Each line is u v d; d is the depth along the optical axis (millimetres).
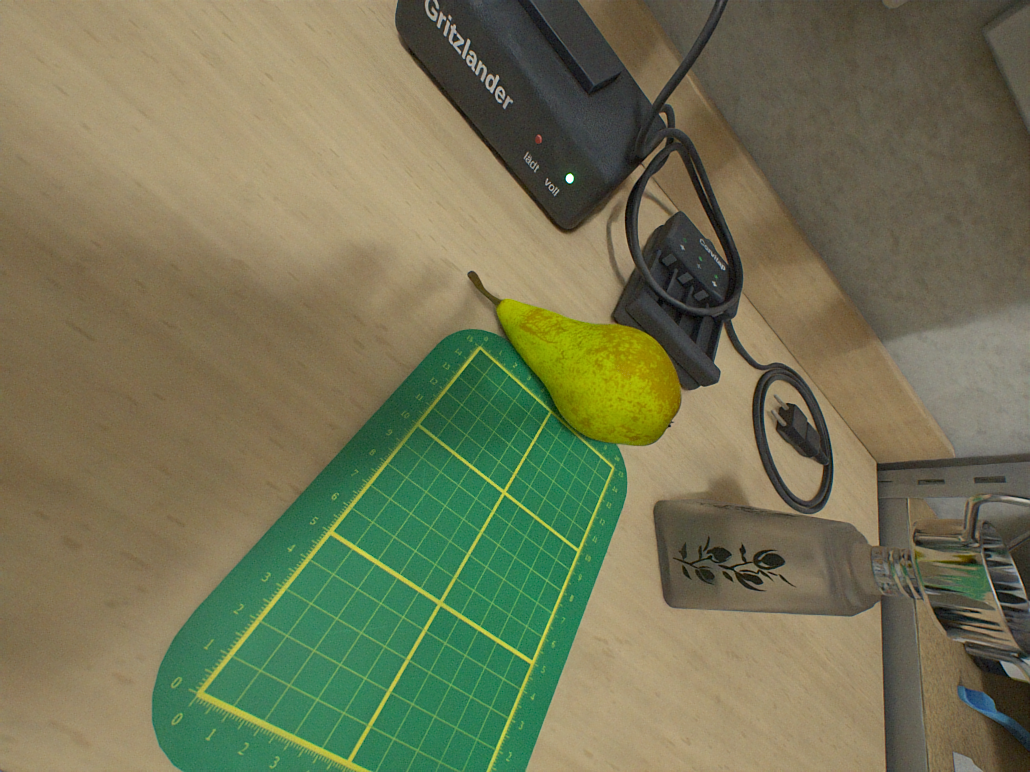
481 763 132
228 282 133
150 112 134
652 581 199
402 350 160
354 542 129
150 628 102
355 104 181
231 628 108
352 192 168
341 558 126
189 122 140
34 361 104
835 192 277
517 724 141
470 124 219
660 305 237
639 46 259
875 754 263
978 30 200
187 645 102
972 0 195
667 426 156
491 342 182
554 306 215
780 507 284
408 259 173
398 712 123
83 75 127
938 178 246
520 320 172
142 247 123
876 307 318
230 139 146
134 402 112
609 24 259
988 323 288
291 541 120
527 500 169
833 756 239
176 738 97
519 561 159
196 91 144
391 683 124
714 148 280
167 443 113
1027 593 459
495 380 177
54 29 126
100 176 122
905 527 360
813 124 257
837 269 312
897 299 306
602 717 163
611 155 193
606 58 206
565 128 187
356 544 130
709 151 283
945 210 255
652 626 191
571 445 191
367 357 152
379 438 143
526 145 203
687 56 155
